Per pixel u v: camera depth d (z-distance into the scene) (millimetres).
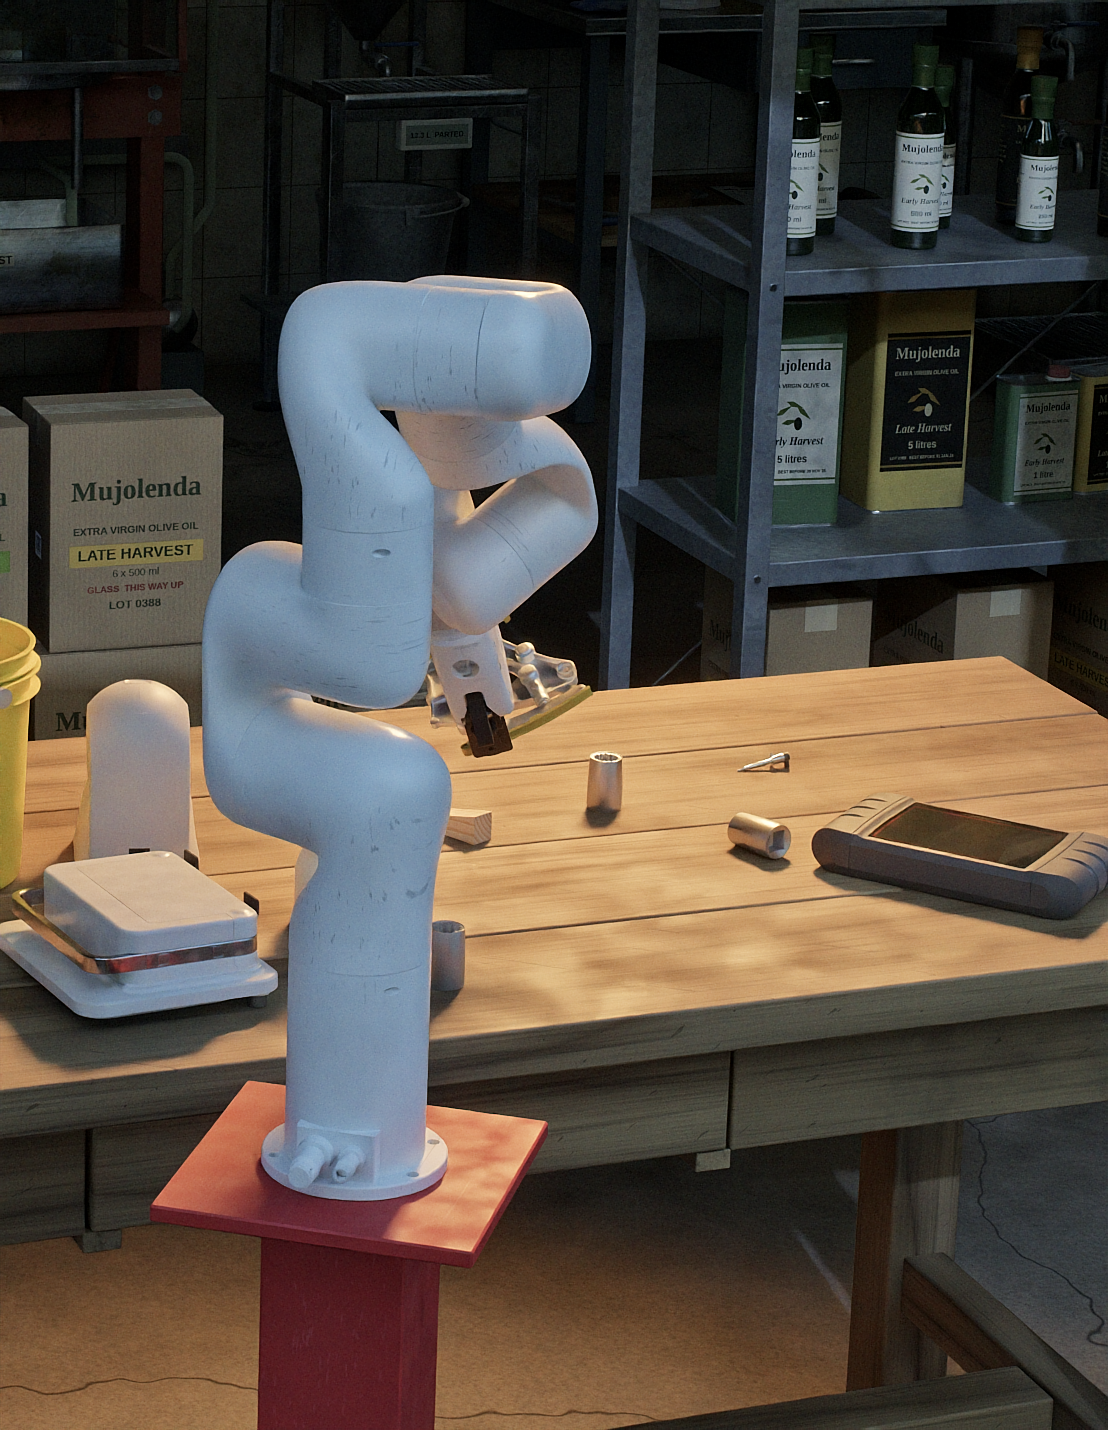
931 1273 3785
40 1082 2760
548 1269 4265
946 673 3761
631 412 5518
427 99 7554
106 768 3149
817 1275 4265
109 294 7524
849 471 5480
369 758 2517
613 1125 2982
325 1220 2539
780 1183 4494
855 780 3445
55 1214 2845
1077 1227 4397
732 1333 4127
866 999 2970
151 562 4972
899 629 5571
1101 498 5536
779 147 5017
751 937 3066
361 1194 2566
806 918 3110
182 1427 3902
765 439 5114
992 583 5437
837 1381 4027
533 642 6567
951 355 5397
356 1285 2593
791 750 3523
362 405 2483
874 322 5375
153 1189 2863
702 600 6837
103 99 7601
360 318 2500
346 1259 2591
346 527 2474
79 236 7475
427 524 2496
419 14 8053
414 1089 2585
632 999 2936
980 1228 4389
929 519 5403
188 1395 3967
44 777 3403
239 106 8424
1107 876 3160
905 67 8124
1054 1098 3118
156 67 7383
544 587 6896
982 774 3469
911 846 3173
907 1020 2987
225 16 8363
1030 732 3589
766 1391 4003
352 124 8521
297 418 2481
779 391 5293
